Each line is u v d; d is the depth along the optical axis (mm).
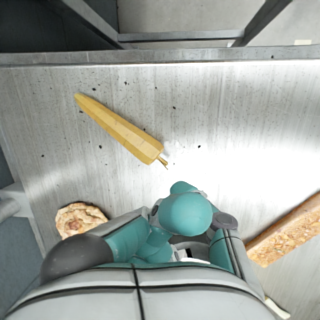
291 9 763
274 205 235
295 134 198
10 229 377
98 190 260
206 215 62
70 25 528
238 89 187
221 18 802
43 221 299
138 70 192
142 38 633
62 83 206
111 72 196
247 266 68
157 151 195
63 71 201
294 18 773
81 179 256
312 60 171
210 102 196
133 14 835
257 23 480
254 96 188
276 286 293
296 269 274
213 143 213
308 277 277
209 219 63
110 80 199
